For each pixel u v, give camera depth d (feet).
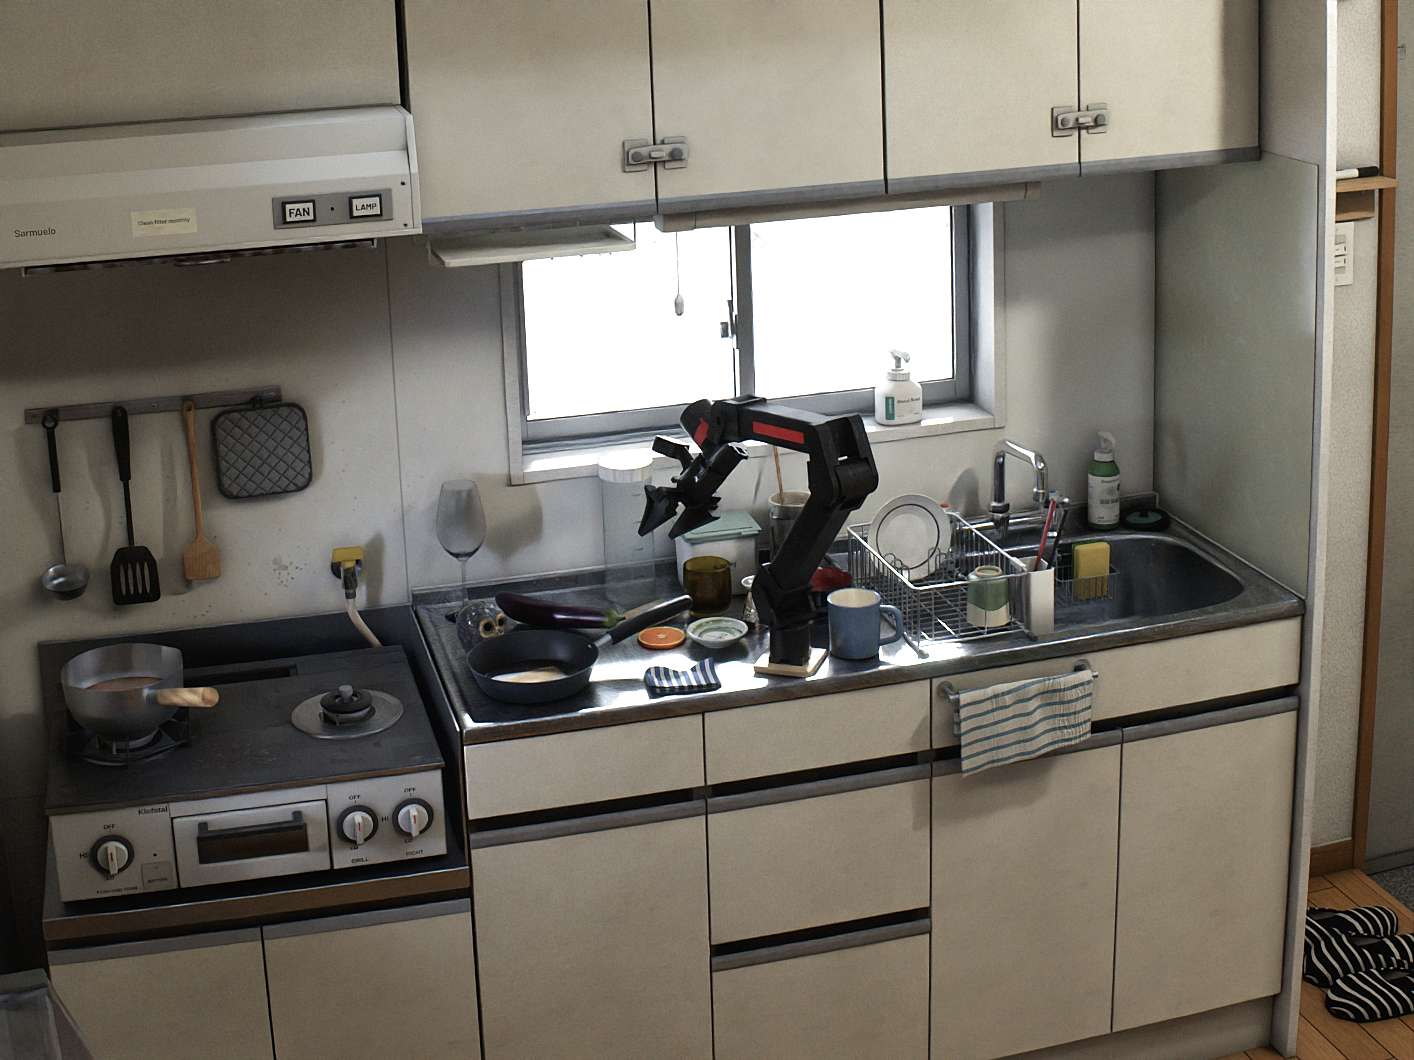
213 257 8.651
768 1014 9.703
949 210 11.508
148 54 8.959
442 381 10.630
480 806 9.211
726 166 9.628
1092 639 9.814
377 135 8.777
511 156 9.387
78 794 8.890
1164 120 10.123
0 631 10.271
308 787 9.048
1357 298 11.848
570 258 11.136
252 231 8.668
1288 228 10.054
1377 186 11.449
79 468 10.258
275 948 9.079
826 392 11.474
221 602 10.515
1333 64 9.623
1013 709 9.617
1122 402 11.558
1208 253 10.880
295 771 9.082
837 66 9.689
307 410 10.487
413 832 9.071
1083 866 9.999
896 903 9.778
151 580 10.298
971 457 11.382
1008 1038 10.045
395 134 8.794
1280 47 10.020
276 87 9.106
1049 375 11.426
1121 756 9.968
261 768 9.123
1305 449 10.013
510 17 9.302
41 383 10.159
